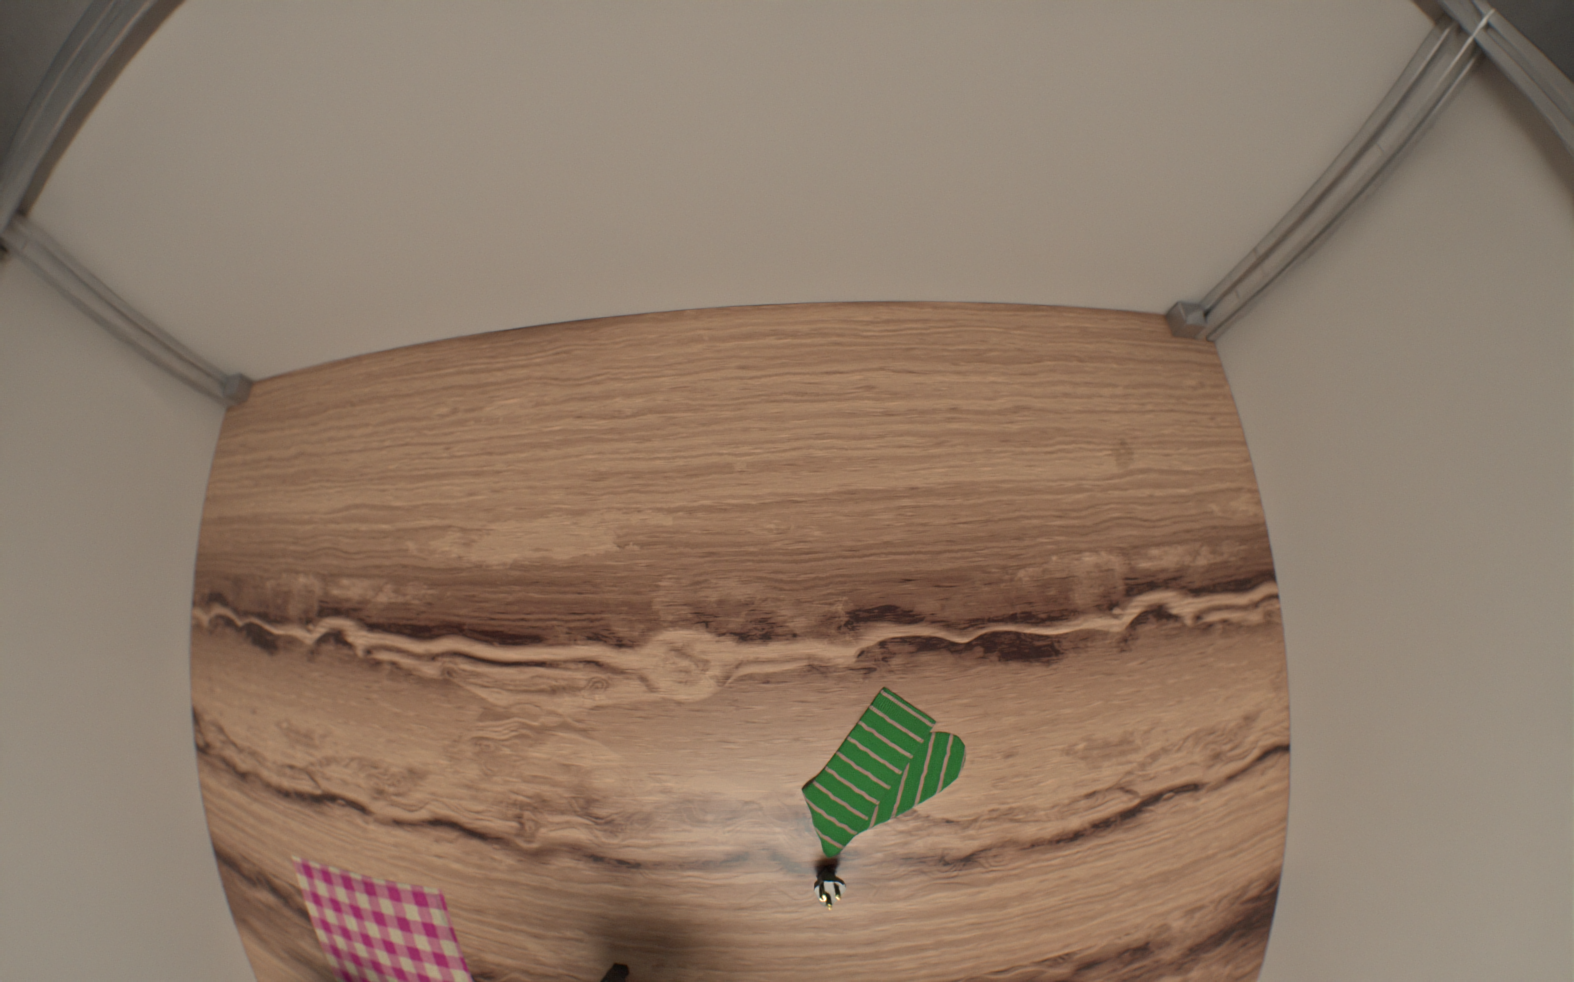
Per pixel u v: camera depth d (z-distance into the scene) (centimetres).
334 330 53.3
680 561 52.4
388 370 59.1
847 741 47.3
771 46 29.8
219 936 26.6
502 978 37.9
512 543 52.6
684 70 31.1
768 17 27.5
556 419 56.8
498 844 43.2
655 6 25.7
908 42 29.6
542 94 31.0
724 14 27.0
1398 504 33.1
